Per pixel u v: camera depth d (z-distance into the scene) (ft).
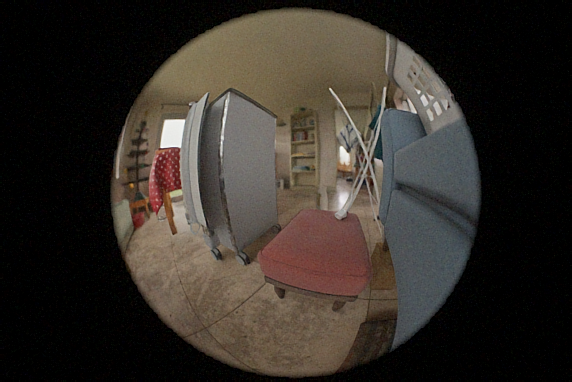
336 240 0.936
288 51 2.274
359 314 0.620
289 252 0.813
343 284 0.556
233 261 1.624
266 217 2.293
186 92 2.664
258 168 1.961
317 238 1.006
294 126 7.612
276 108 8.693
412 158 0.426
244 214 1.689
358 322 0.508
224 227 1.480
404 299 0.179
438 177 0.189
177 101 2.834
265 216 2.257
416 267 0.237
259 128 1.828
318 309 0.839
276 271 0.744
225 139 1.209
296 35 1.168
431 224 0.233
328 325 0.582
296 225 1.290
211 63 1.629
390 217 0.857
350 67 2.913
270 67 3.415
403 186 0.727
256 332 0.466
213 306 0.633
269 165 2.286
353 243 0.866
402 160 0.589
